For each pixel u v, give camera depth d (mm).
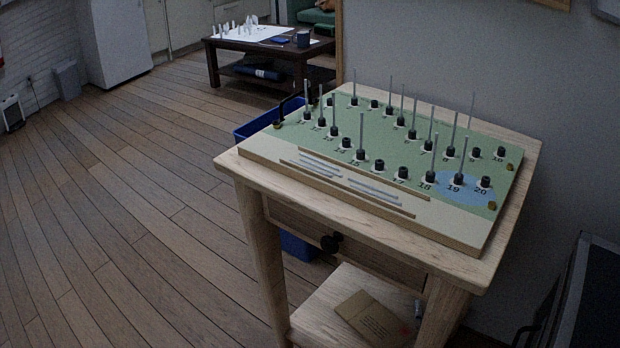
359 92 883
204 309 1217
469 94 779
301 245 1343
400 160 610
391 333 959
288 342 1027
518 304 954
